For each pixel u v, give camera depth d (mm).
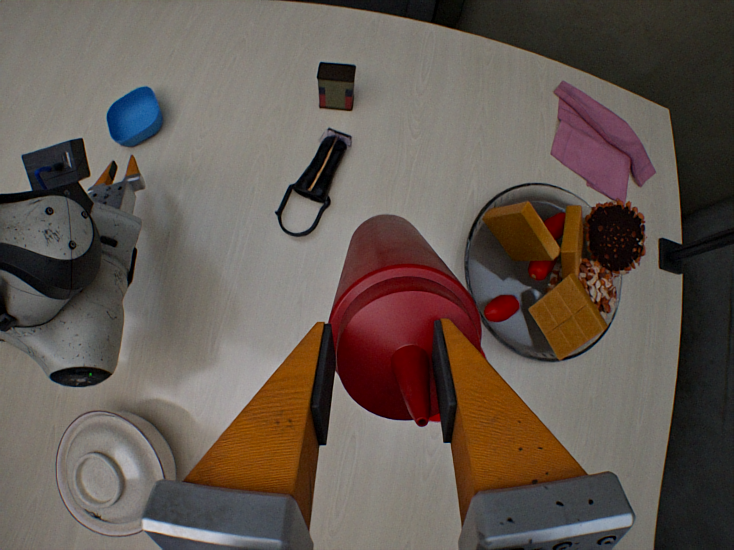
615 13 668
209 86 645
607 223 572
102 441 420
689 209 1364
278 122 636
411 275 133
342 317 136
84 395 526
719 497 1021
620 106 700
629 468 555
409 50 684
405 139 643
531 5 724
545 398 573
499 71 688
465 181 635
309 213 608
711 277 1238
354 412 554
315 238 601
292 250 595
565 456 70
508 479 68
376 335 122
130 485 410
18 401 512
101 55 652
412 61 678
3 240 228
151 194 599
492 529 56
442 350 104
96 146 610
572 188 648
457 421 87
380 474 538
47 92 629
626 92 710
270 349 564
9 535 473
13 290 257
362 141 638
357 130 641
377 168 630
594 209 586
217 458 75
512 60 697
